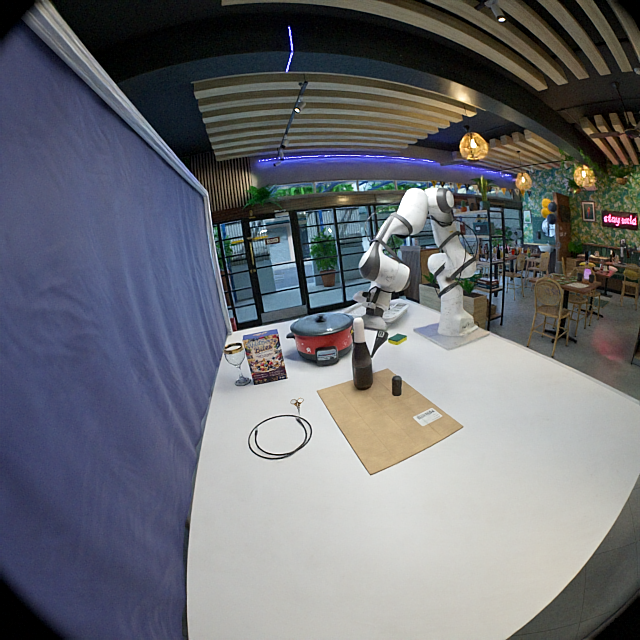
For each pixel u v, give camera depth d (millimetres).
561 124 2063
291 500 465
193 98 1952
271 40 1076
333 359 1064
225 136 2670
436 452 539
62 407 194
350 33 1184
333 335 1071
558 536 203
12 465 73
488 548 259
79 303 272
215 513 420
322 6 969
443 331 1164
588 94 1173
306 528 391
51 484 116
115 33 569
